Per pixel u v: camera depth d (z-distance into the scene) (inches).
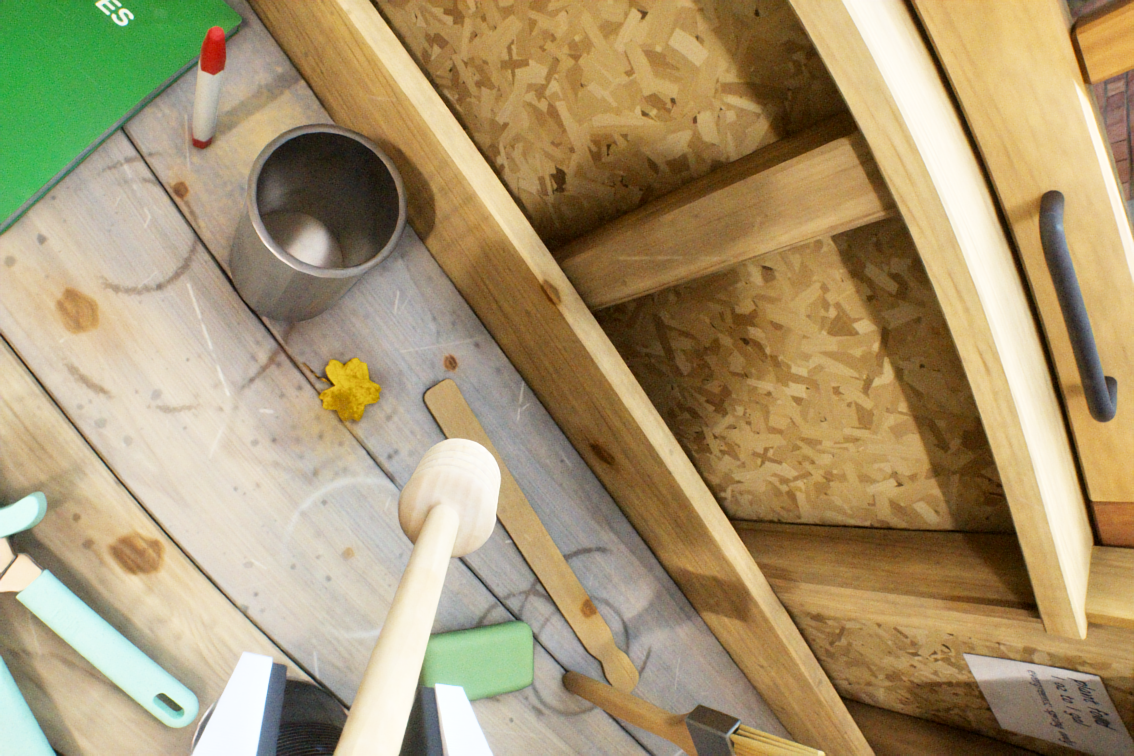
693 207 10.92
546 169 16.15
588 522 18.09
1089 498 10.67
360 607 13.96
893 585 14.45
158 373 12.03
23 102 10.38
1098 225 7.82
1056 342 9.35
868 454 15.09
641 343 18.41
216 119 13.20
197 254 12.75
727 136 12.06
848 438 15.23
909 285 11.42
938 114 7.79
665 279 12.55
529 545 16.66
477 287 16.00
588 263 13.79
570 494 17.84
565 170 15.73
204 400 12.55
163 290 12.25
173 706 11.19
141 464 11.60
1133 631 9.78
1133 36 6.46
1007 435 8.76
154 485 11.71
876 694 22.71
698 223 11.05
